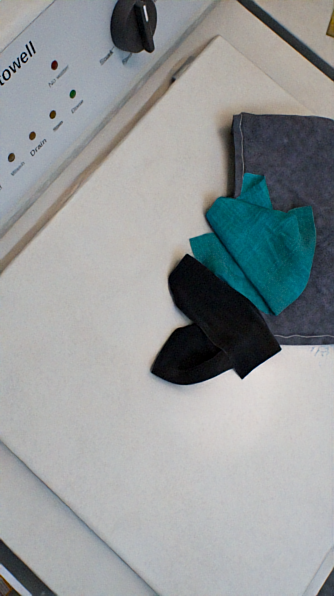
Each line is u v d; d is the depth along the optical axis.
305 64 0.690
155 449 0.546
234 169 0.624
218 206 0.587
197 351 0.569
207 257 0.588
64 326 0.566
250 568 0.529
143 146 0.620
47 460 0.535
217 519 0.537
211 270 0.581
